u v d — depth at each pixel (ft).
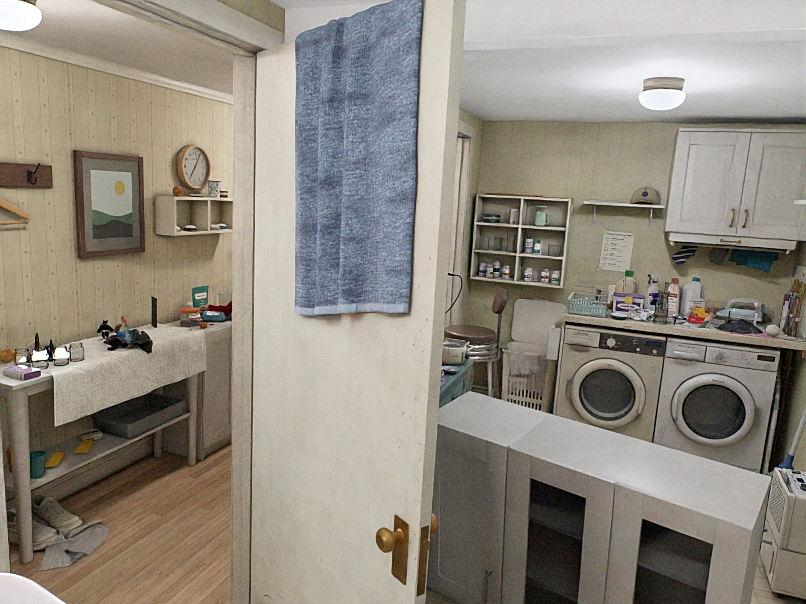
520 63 8.289
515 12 5.540
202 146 12.198
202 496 10.295
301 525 5.960
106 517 9.496
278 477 6.315
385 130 4.341
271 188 6.005
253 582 7.052
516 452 6.877
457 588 7.893
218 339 11.534
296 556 6.095
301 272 5.417
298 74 5.322
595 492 6.350
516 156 14.468
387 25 4.253
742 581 5.583
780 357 12.327
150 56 9.217
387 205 4.355
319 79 5.104
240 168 6.481
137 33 7.802
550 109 12.273
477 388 15.683
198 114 11.983
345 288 4.742
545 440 7.109
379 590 4.910
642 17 5.174
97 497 10.073
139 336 9.647
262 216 6.213
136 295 11.003
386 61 4.286
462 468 7.455
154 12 4.866
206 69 10.022
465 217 14.016
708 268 13.325
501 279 14.520
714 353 11.653
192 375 11.022
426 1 3.992
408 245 4.237
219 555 8.689
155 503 9.988
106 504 9.873
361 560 5.103
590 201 13.361
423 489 4.386
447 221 4.079
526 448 6.923
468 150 13.745
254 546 6.957
